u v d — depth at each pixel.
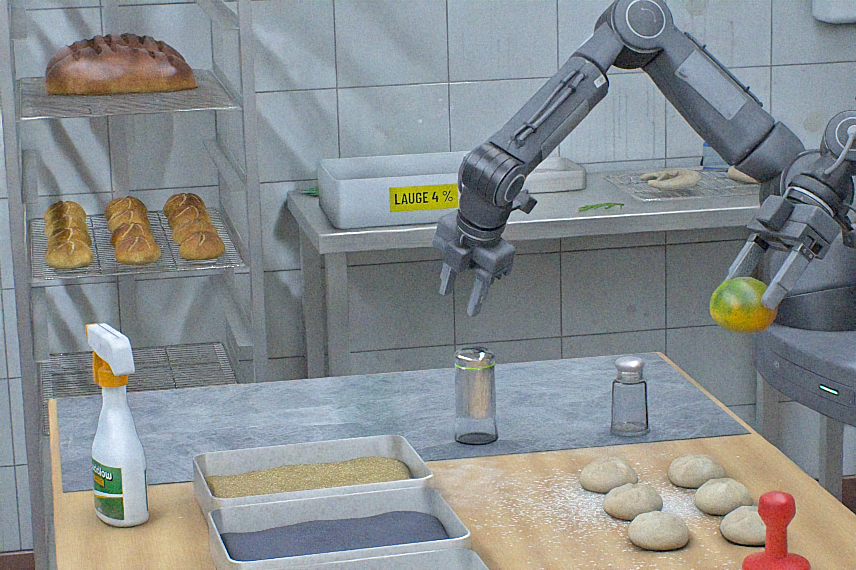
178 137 4.488
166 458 2.628
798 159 2.885
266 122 4.518
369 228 4.127
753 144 2.884
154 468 2.589
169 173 4.502
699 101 2.885
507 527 2.350
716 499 2.364
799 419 4.920
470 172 2.784
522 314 4.729
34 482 3.904
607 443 2.641
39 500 3.913
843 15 4.601
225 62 4.472
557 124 2.816
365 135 4.567
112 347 2.337
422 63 4.557
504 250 2.849
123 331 4.558
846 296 2.840
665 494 2.447
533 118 2.802
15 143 3.759
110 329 2.380
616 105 4.664
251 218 3.874
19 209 3.787
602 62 2.850
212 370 4.305
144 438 2.714
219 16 4.021
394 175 4.380
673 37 2.885
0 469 4.572
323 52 4.509
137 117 4.462
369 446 2.535
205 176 4.518
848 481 4.974
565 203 4.329
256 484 2.437
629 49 2.873
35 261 4.000
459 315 4.700
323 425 2.750
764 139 2.891
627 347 4.796
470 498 2.451
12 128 3.753
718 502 2.362
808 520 2.347
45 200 4.462
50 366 4.390
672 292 4.788
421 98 4.574
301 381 2.963
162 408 2.848
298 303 4.621
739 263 2.514
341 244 4.096
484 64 4.584
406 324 4.681
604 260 4.738
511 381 2.935
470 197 2.824
